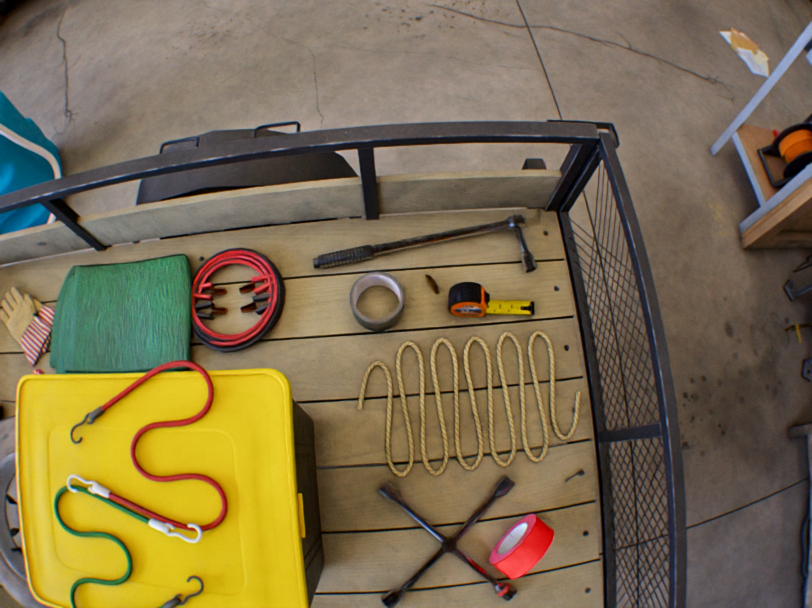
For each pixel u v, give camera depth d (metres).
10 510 0.781
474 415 0.946
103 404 0.592
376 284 1.030
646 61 1.871
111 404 0.583
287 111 1.722
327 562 0.858
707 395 1.397
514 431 0.936
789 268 1.552
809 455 1.201
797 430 1.280
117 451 0.572
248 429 0.588
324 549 0.867
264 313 0.995
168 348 0.959
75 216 0.913
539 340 1.002
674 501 0.614
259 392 0.603
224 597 0.515
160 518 0.538
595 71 1.824
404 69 1.791
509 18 1.918
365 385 0.963
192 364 0.599
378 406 0.958
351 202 1.010
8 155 1.207
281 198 0.963
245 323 1.008
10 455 0.792
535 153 1.669
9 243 0.935
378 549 0.869
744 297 1.508
